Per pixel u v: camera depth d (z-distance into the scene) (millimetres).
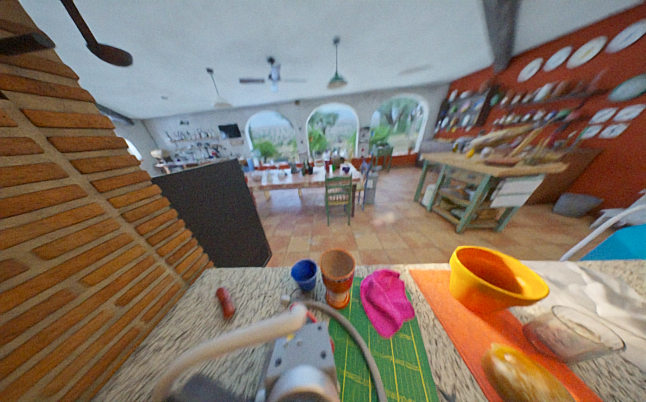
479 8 1406
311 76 2622
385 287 404
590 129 1872
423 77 3312
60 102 271
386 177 4166
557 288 371
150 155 4834
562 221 1855
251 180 2400
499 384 233
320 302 404
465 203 1713
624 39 1635
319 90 3500
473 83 3277
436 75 3264
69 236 269
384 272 442
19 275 226
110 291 315
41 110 250
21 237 227
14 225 224
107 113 3066
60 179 265
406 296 396
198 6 1102
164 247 423
